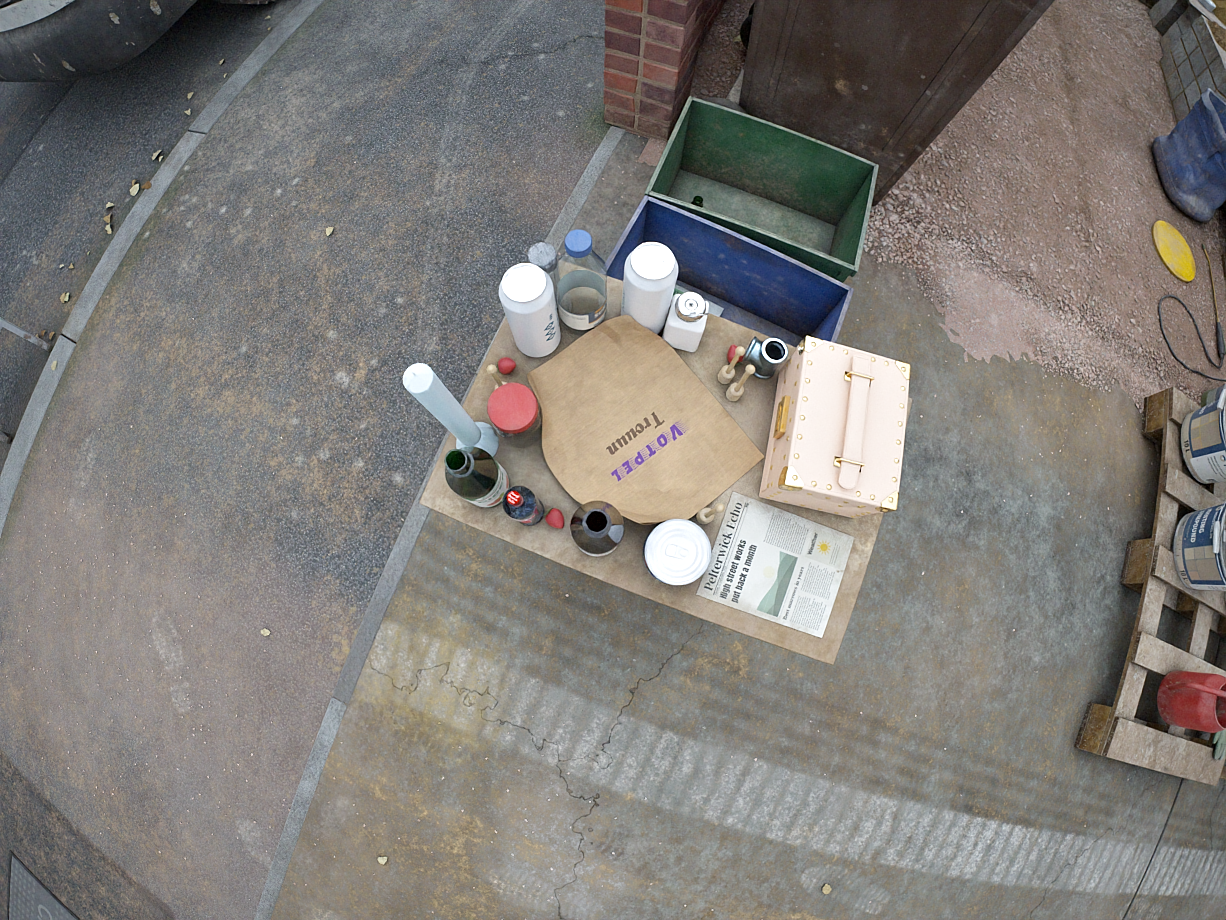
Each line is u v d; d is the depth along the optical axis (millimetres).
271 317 1515
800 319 1413
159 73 1788
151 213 1615
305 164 1632
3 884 1086
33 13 990
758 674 1319
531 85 1686
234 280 1544
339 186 1608
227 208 1604
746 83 1346
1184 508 1389
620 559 768
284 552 1378
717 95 1674
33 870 1119
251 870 1190
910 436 1440
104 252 1588
